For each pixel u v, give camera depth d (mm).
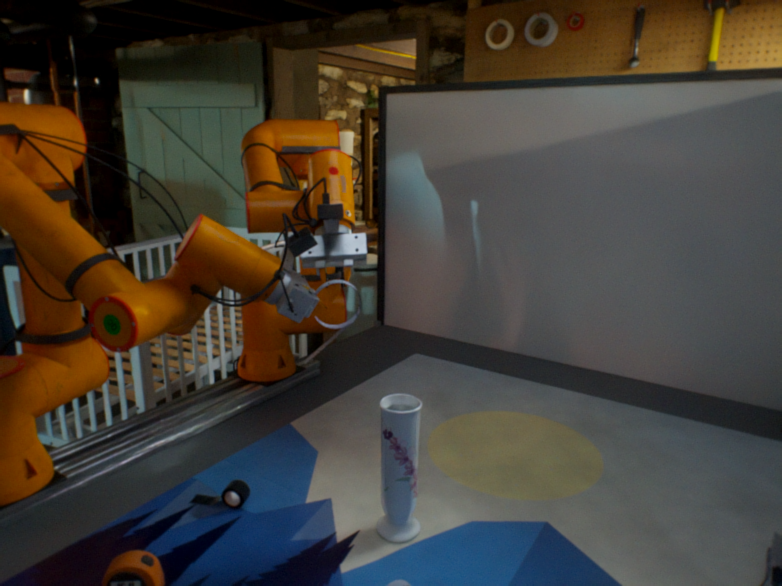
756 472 1151
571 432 1301
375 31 2763
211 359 2528
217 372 3729
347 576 864
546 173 1622
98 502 1034
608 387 1546
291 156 1413
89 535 947
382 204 1929
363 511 1016
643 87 1442
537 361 1724
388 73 5404
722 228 1410
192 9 3123
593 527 981
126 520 985
